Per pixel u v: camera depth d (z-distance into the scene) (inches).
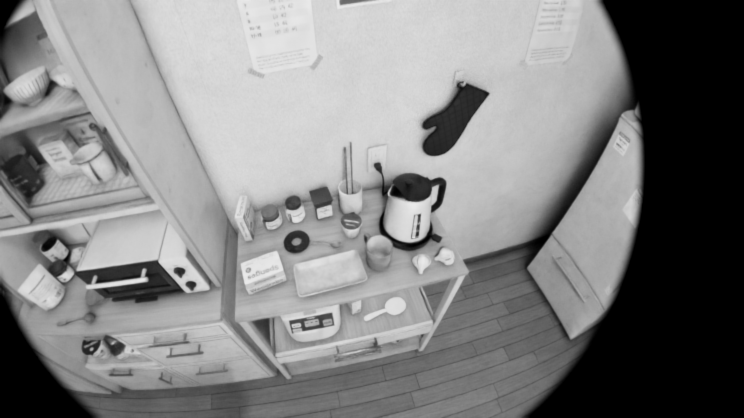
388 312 46.87
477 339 56.37
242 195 41.22
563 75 37.75
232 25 28.41
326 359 55.48
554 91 39.41
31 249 38.57
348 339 44.56
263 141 37.97
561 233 52.35
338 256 37.38
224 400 53.60
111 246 32.80
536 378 47.84
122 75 22.29
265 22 28.65
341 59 32.37
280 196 45.06
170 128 30.28
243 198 40.75
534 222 63.29
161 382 49.85
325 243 39.27
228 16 27.80
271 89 33.47
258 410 51.81
